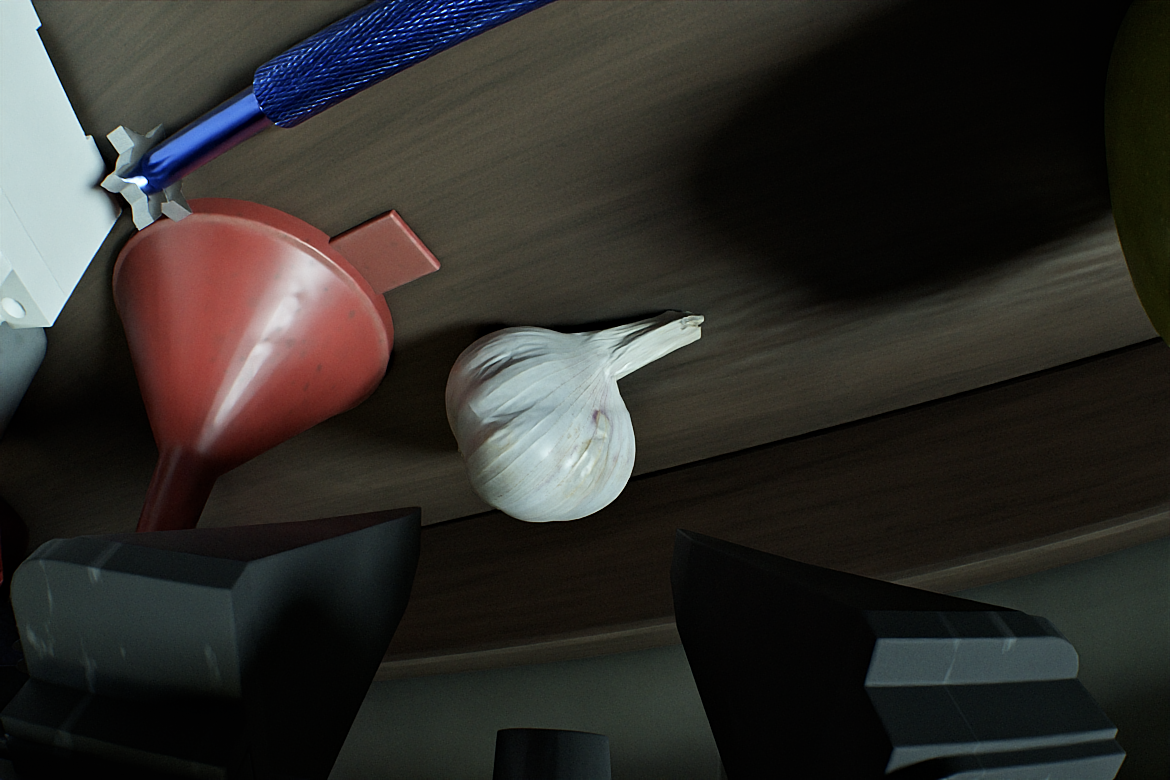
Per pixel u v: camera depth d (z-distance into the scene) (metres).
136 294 0.212
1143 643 0.195
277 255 0.210
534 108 0.186
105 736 0.076
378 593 0.130
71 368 0.272
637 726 0.260
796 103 0.180
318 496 0.326
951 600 0.096
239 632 0.081
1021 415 0.236
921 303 0.225
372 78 0.162
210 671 0.081
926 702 0.082
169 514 0.192
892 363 0.245
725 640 0.128
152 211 0.182
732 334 0.240
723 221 0.208
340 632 0.114
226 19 0.168
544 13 0.167
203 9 0.165
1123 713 0.187
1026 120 0.175
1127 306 0.217
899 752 0.075
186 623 0.079
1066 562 0.215
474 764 0.280
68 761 0.076
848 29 0.164
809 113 0.182
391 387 0.268
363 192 0.207
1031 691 0.084
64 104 0.178
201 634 0.080
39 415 0.297
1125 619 0.202
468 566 0.310
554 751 0.064
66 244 0.185
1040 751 0.075
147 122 0.190
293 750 0.099
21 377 0.238
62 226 0.183
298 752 0.101
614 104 0.184
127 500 0.344
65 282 0.185
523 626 0.281
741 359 0.248
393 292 0.235
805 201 0.201
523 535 0.306
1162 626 0.195
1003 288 0.217
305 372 0.221
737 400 0.263
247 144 0.196
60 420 0.299
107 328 0.253
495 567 0.303
